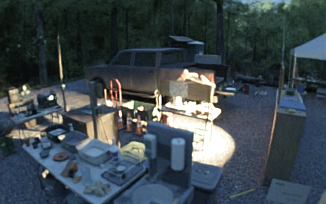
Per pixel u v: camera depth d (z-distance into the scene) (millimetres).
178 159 1464
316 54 5837
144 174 2716
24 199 2393
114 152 2201
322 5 25311
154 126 1650
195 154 3861
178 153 1451
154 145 1649
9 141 3521
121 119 5040
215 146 4140
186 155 1543
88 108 3263
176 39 8689
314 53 5872
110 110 3261
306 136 4265
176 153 1454
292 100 2935
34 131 4760
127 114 4844
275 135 2508
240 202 2503
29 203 2336
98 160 2183
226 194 2687
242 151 3867
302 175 2883
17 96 3715
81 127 2830
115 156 2219
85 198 1678
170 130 1571
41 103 4159
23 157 3509
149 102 7374
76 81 12026
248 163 3434
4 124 4310
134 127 5177
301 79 8227
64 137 2650
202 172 2282
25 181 2800
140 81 6566
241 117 5753
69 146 2405
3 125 4277
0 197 2313
